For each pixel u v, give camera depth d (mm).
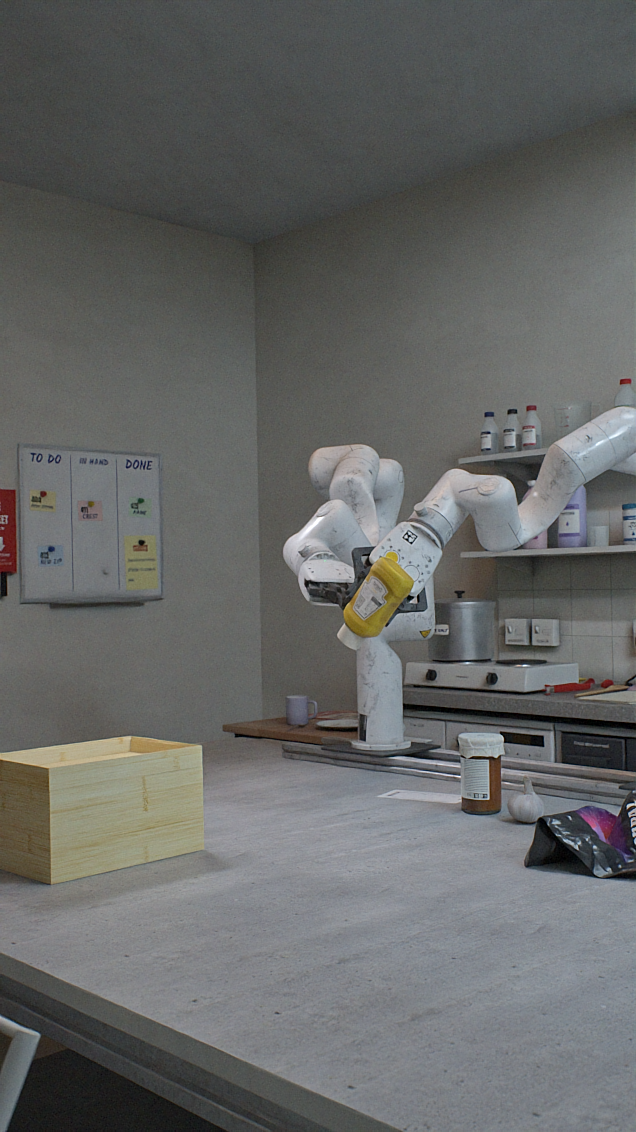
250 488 4841
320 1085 864
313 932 1244
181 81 3304
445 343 4114
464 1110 819
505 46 3127
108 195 4251
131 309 4446
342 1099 840
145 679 4447
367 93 3410
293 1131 901
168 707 4519
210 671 4668
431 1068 891
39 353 4163
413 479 4227
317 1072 888
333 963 1141
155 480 4489
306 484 4650
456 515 1867
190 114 3536
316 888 1423
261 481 4853
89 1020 1093
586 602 3678
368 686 2357
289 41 3073
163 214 4481
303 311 4660
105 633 4326
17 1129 2111
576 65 3251
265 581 4836
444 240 4116
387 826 1776
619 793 1901
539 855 1499
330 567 1943
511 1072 881
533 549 3547
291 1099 872
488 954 1159
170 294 4578
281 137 3732
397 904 1345
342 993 1057
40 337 4167
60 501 4193
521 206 3869
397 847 1634
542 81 3351
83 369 4289
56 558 4175
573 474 1863
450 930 1241
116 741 1742
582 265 3695
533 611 3829
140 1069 1033
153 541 4474
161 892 1419
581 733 3079
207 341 4702
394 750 2330
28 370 4130
